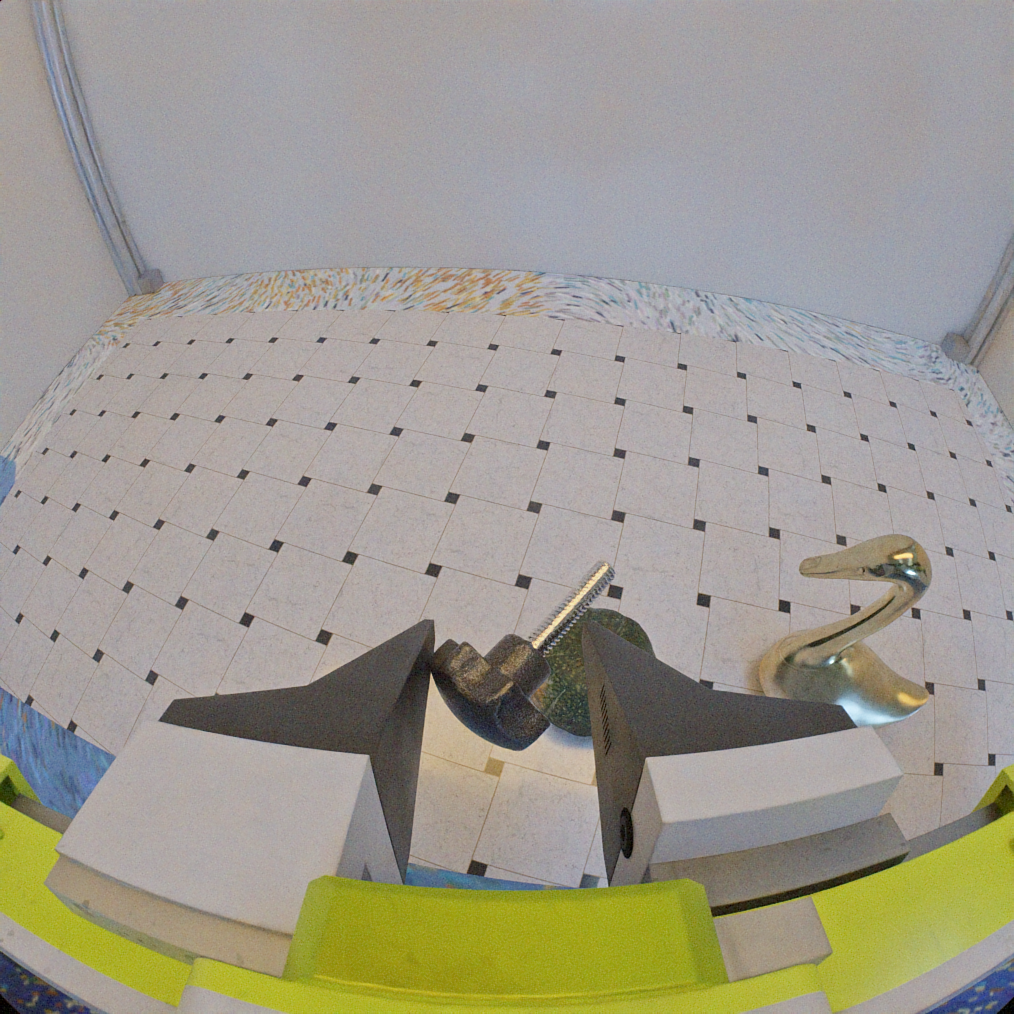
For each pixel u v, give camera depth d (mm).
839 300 520
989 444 415
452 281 567
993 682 265
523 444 408
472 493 380
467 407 434
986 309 446
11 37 231
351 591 333
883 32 262
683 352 479
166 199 520
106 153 453
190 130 443
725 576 335
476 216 529
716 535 355
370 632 316
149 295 614
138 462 409
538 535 358
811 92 342
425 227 547
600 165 460
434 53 380
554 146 451
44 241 433
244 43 361
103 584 332
